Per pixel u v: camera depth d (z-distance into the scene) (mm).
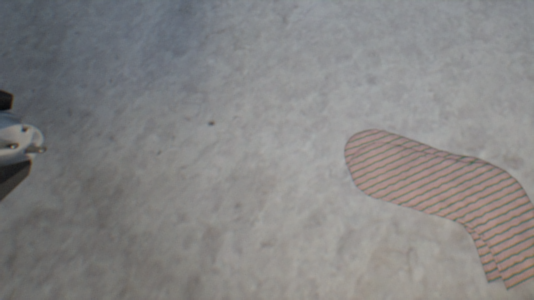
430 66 654
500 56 652
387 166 584
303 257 544
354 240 548
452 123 609
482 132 599
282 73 669
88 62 709
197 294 537
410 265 530
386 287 521
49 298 552
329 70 665
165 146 629
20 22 759
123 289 548
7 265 575
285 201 578
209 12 737
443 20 690
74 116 665
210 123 640
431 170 576
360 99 638
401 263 532
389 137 605
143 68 695
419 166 580
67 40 733
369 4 717
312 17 714
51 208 603
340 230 555
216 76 677
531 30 669
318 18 712
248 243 558
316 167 596
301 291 527
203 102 657
